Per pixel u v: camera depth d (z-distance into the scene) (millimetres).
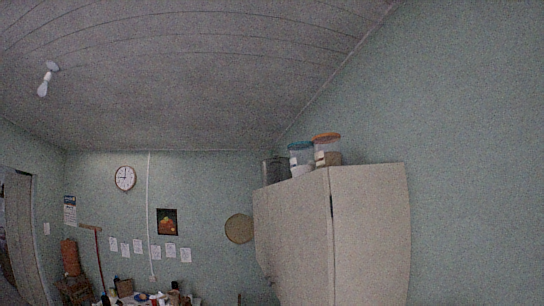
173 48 587
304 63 754
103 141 1450
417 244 380
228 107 1116
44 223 907
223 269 1685
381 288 344
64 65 441
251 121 1352
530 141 96
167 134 1468
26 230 670
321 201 394
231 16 493
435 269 293
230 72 788
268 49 662
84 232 1341
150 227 1625
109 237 1438
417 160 422
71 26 300
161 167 1837
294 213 556
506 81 141
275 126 1483
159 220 1667
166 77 752
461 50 241
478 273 163
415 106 422
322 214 386
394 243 389
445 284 243
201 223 1782
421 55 370
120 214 1564
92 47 439
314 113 1082
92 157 1621
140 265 1459
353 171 416
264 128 1512
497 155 184
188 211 1784
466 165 267
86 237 1332
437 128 354
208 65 721
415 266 364
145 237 1577
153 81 760
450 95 303
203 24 508
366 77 626
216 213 1850
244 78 843
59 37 304
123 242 1481
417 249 375
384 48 510
